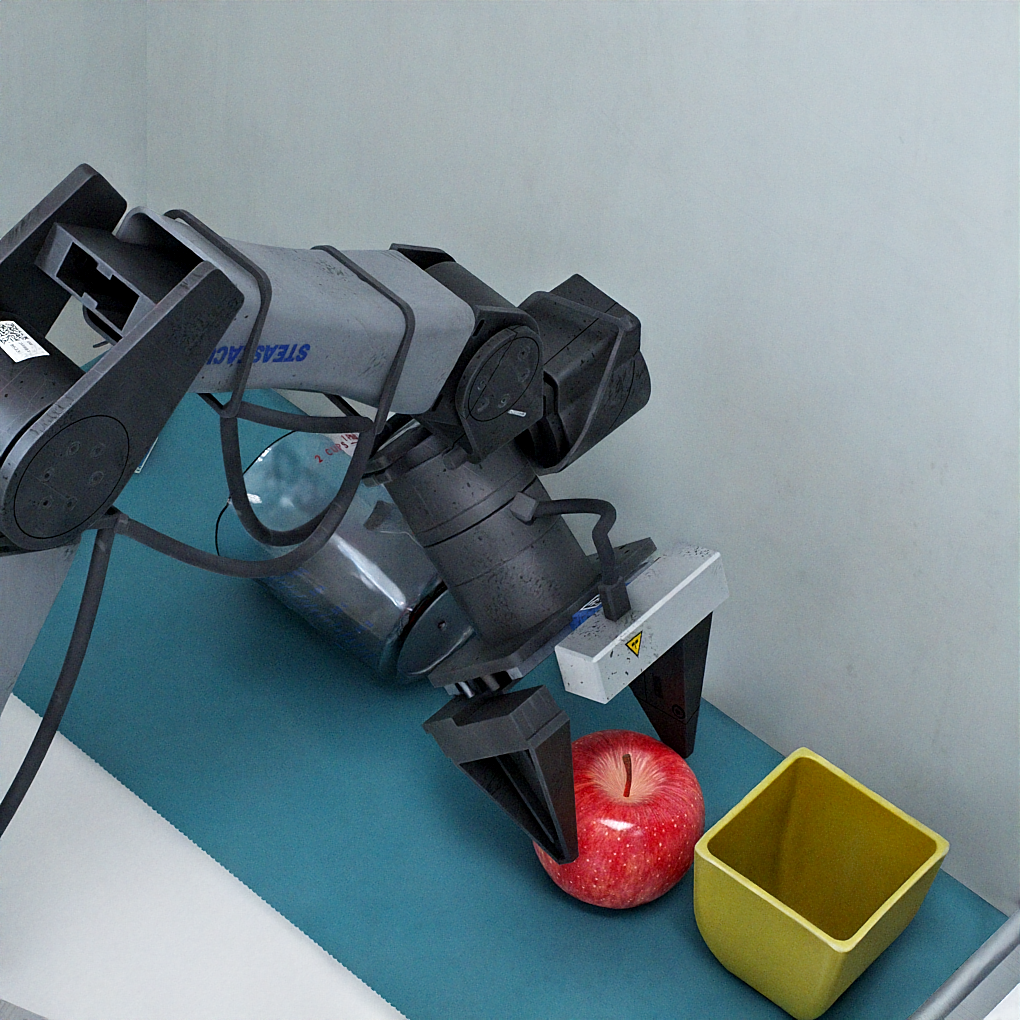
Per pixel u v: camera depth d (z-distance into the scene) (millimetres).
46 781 1478
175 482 1631
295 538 1295
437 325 1244
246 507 1225
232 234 1733
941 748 1523
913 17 1292
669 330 1507
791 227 1409
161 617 1561
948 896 1475
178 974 1405
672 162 1444
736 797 1508
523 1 1460
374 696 1535
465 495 1350
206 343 1119
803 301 1429
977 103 1292
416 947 1427
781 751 1617
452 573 1368
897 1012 1424
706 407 1517
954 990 1125
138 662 1538
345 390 1222
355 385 1224
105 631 1551
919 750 1536
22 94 1638
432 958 1423
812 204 1392
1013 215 1309
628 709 1543
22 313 1144
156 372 1107
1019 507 1397
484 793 1394
